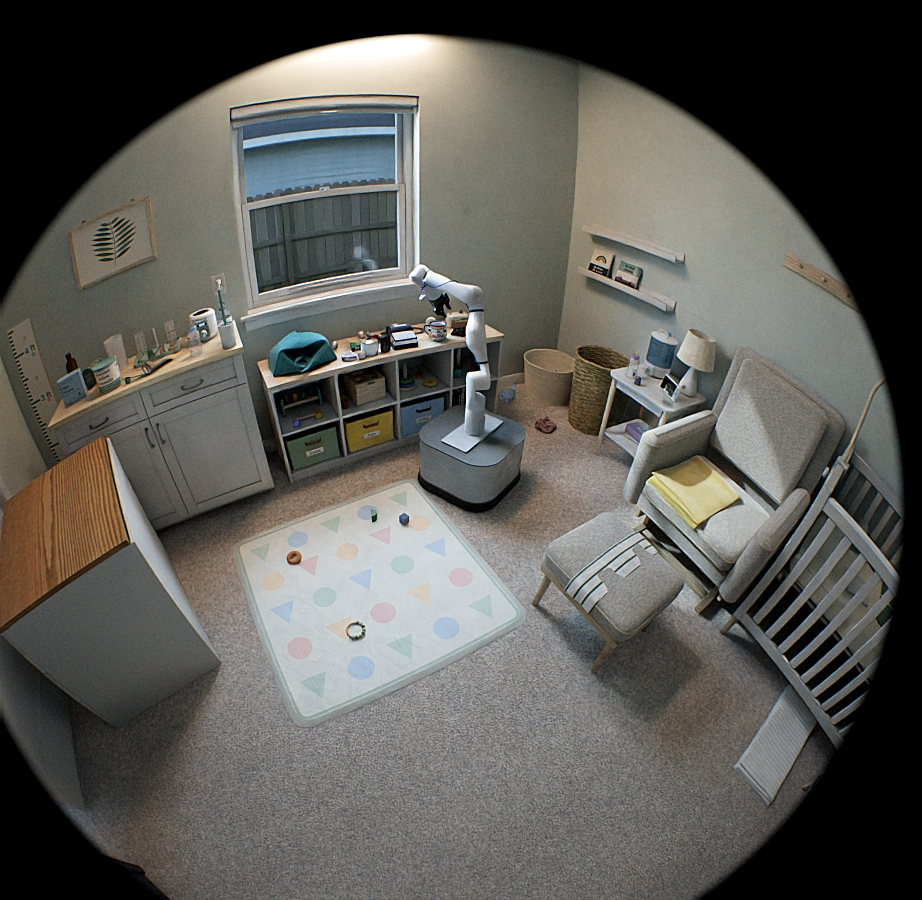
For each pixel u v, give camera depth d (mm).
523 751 1339
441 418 2272
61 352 1455
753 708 1320
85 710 1277
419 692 1520
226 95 1028
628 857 976
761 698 1345
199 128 1105
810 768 1007
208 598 1788
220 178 1370
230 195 1463
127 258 1380
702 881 808
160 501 1895
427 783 1260
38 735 912
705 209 1480
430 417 2556
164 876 836
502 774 1278
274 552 1988
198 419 1755
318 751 1331
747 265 1444
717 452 1917
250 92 1075
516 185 2063
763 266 1356
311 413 2264
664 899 799
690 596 1790
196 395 1671
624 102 1408
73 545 974
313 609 1768
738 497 1594
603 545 1513
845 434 1269
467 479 2069
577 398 2620
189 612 1491
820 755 1032
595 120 1686
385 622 1733
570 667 1578
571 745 1341
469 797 1219
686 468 1749
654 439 1661
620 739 1335
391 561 1962
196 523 2127
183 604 1441
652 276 2065
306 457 2315
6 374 1271
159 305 1653
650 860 946
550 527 2126
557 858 1020
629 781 1204
